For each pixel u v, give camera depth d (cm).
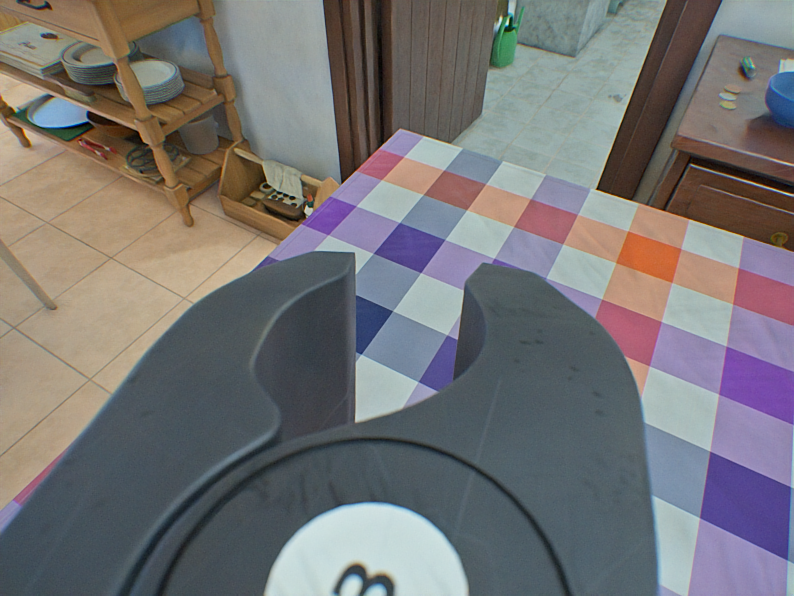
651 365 54.9
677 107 109.4
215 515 5.1
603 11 296.8
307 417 11.0
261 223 178.5
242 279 10.3
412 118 180.7
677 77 104.1
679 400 52.1
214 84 171.0
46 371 142.8
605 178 128.8
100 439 5.9
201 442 5.9
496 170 78.0
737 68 86.9
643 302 60.8
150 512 5.1
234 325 8.2
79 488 5.3
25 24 192.4
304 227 68.6
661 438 49.3
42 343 149.1
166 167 163.1
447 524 5.1
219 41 168.5
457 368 11.8
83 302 159.6
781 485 46.5
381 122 201.0
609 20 315.6
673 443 49.0
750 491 46.1
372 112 162.8
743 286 62.8
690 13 95.8
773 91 72.2
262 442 6.0
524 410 6.7
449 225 69.4
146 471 5.5
